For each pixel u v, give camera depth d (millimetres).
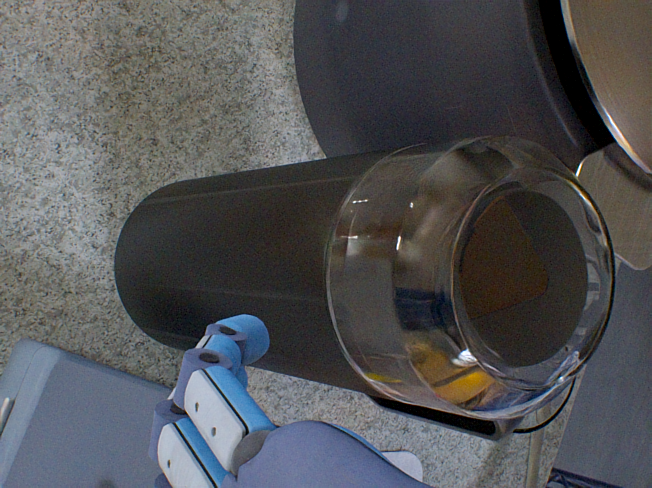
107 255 574
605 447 2158
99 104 571
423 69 490
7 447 459
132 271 530
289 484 171
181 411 223
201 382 205
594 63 441
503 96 469
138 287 524
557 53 459
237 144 625
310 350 367
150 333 559
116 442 484
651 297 2254
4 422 480
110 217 575
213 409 197
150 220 524
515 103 468
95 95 570
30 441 459
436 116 498
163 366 595
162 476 228
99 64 571
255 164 633
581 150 466
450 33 472
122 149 579
